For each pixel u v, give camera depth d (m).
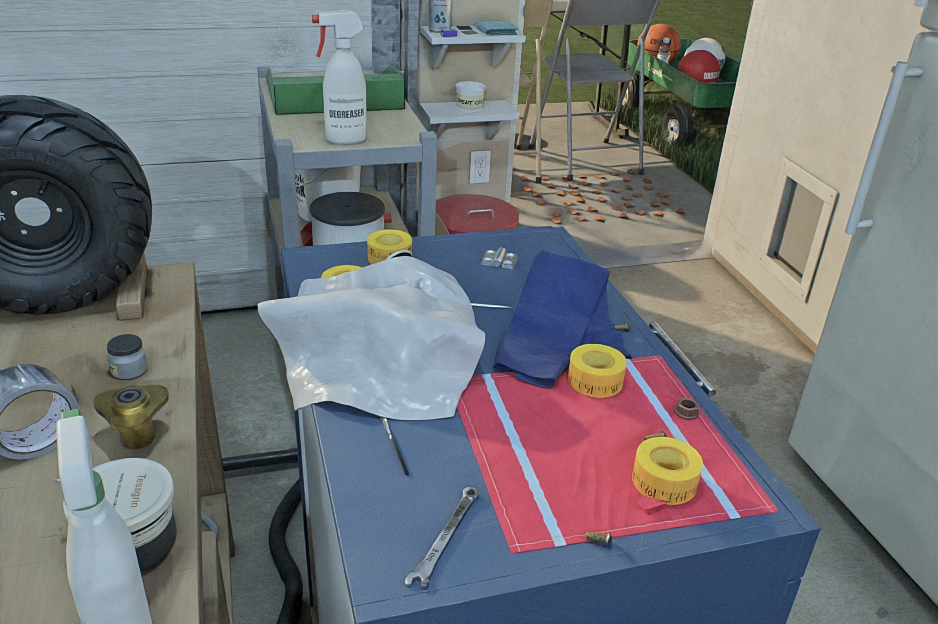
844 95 2.501
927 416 1.780
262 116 2.349
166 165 2.509
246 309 2.849
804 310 2.781
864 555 2.022
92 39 2.277
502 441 0.905
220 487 1.813
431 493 0.833
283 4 2.367
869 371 1.933
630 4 3.765
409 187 2.704
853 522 2.116
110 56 2.311
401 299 1.010
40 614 0.890
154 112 2.421
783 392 2.583
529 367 1.009
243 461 2.126
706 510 0.829
